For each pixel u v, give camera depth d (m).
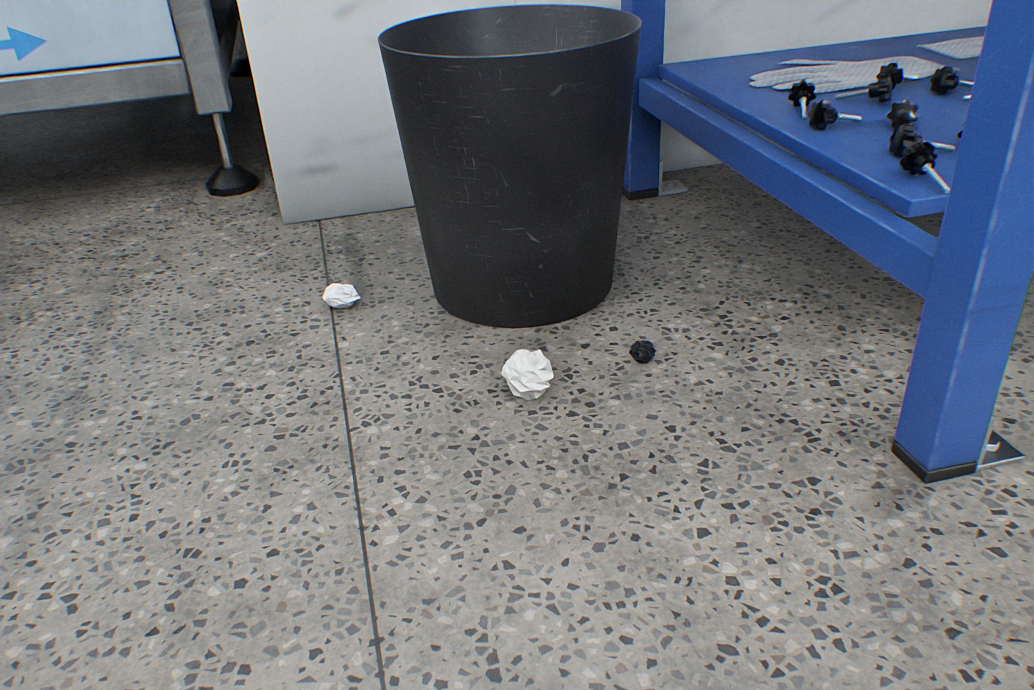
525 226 0.830
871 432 0.717
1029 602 0.554
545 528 0.640
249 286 1.031
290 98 1.111
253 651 0.557
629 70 0.808
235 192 1.310
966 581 0.573
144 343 0.924
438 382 0.823
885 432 0.716
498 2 1.112
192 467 0.730
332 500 0.682
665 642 0.544
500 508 0.662
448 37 0.946
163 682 0.540
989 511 0.628
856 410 0.744
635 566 0.602
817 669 0.520
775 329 0.871
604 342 0.869
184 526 0.666
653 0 1.067
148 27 1.191
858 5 1.230
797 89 0.894
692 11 1.178
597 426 0.746
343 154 1.164
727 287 0.957
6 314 1.004
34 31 1.161
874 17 1.245
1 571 0.635
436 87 0.766
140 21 1.185
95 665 0.555
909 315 0.880
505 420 0.762
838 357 0.819
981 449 0.655
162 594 0.605
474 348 0.874
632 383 0.801
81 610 0.597
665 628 0.554
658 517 0.643
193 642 0.566
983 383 0.616
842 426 0.726
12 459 0.755
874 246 0.684
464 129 0.779
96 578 0.623
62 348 0.925
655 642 0.544
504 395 0.797
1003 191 0.534
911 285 0.648
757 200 1.172
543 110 0.764
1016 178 0.531
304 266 1.072
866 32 1.254
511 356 0.796
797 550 0.606
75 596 0.608
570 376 0.818
